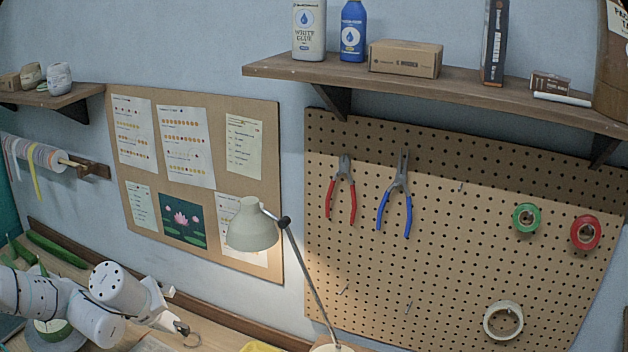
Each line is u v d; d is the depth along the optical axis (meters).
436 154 0.822
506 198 0.792
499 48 0.595
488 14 0.590
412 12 0.751
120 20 1.059
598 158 0.627
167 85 1.075
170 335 1.316
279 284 1.189
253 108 0.977
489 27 0.587
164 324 1.060
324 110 0.892
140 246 1.421
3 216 1.786
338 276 1.054
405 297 0.993
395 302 1.011
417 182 0.863
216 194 1.137
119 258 1.523
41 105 1.049
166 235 1.310
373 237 0.963
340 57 0.755
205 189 1.149
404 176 0.849
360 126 0.869
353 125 0.874
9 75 1.218
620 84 0.488
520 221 0.767
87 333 0.852
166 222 1.282
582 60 0.640
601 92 0.527
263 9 0.876
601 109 0.534
